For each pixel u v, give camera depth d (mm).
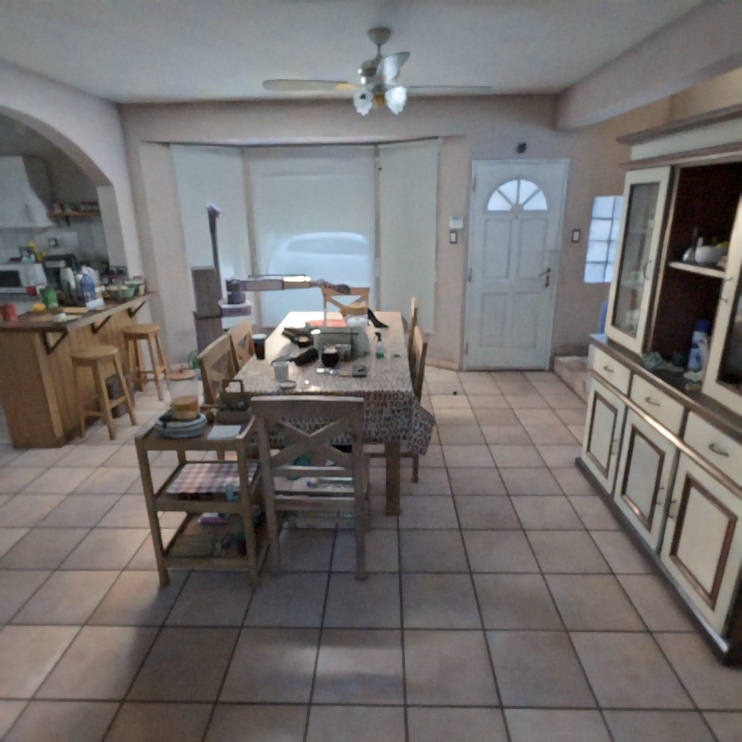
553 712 1737
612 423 2852
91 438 3857
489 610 2175
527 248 4851
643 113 4456
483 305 5039
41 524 2816
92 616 2176
